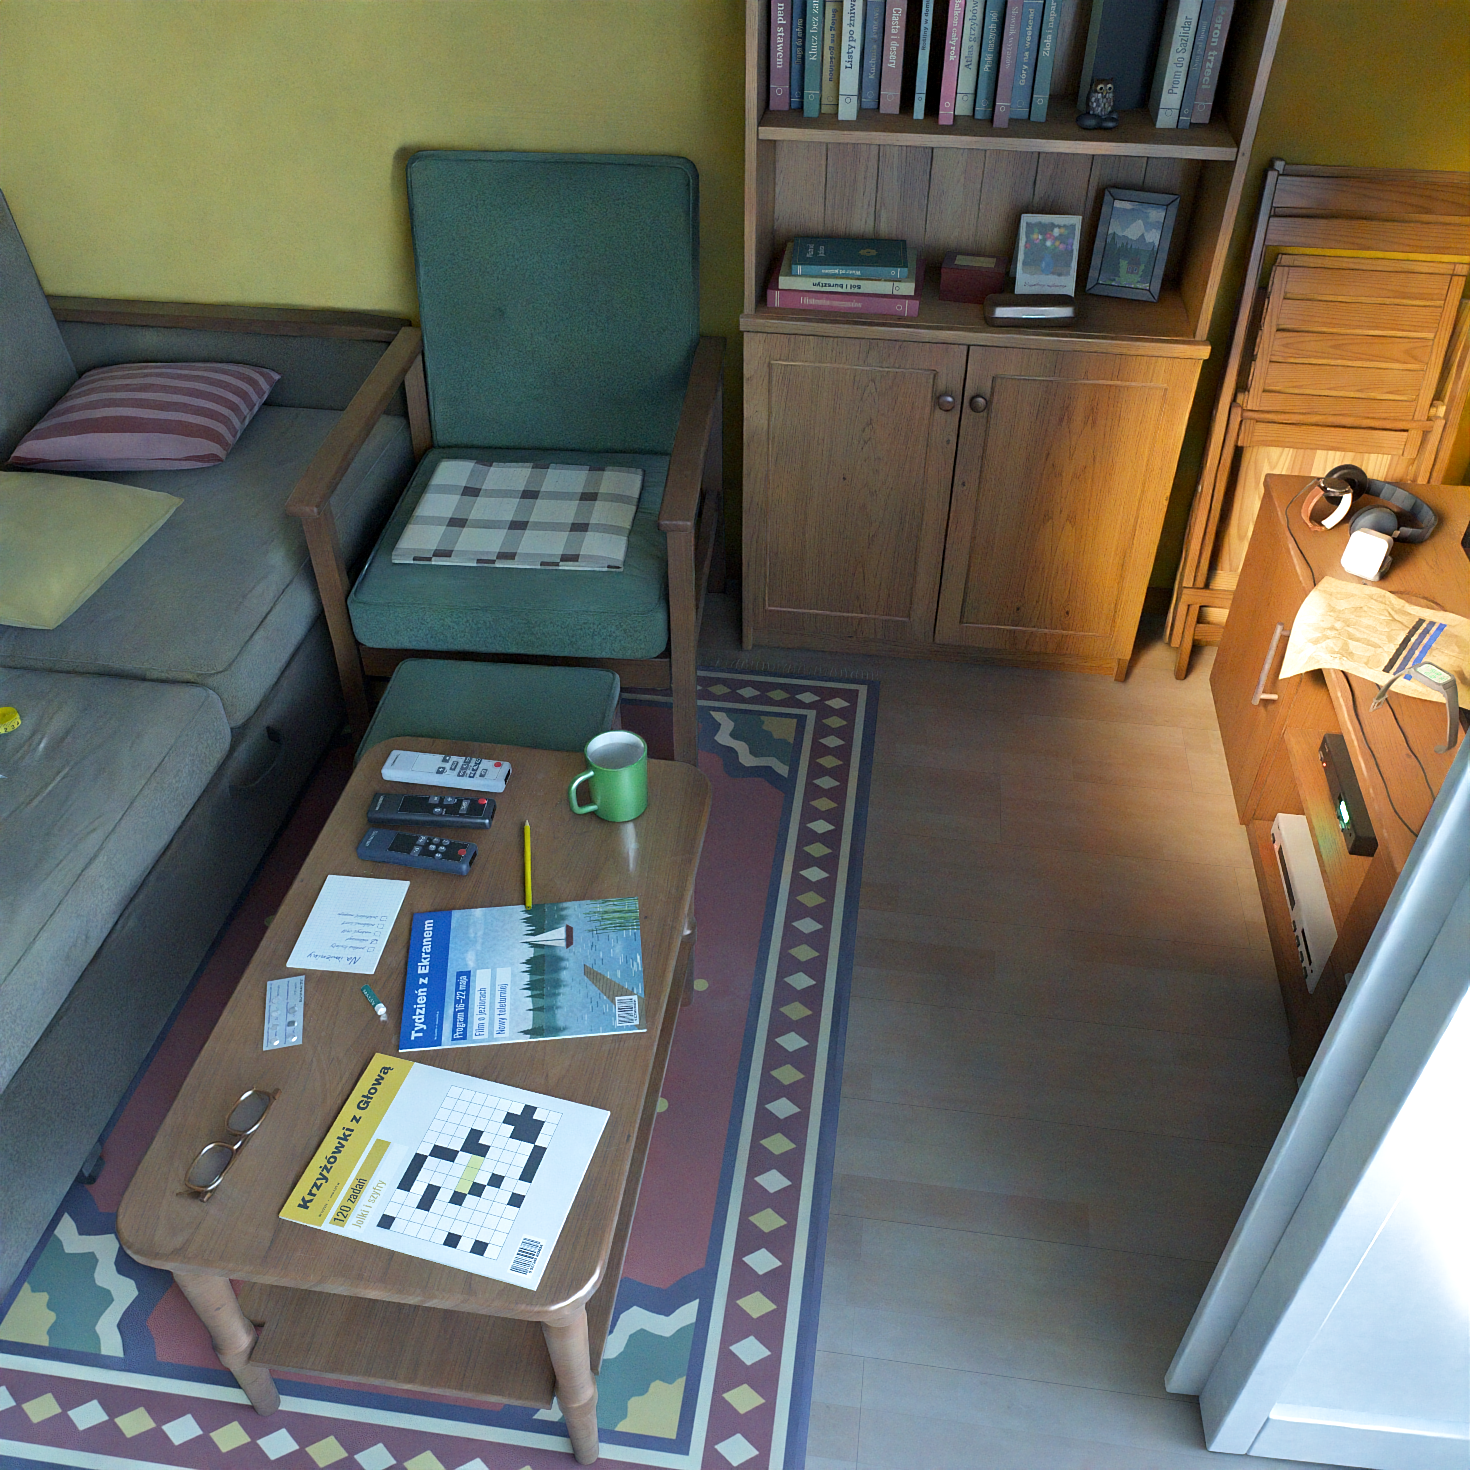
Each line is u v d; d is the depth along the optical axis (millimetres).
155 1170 1360
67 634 2135
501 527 2341
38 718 1967
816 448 2484
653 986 1545
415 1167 1360
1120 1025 2082
